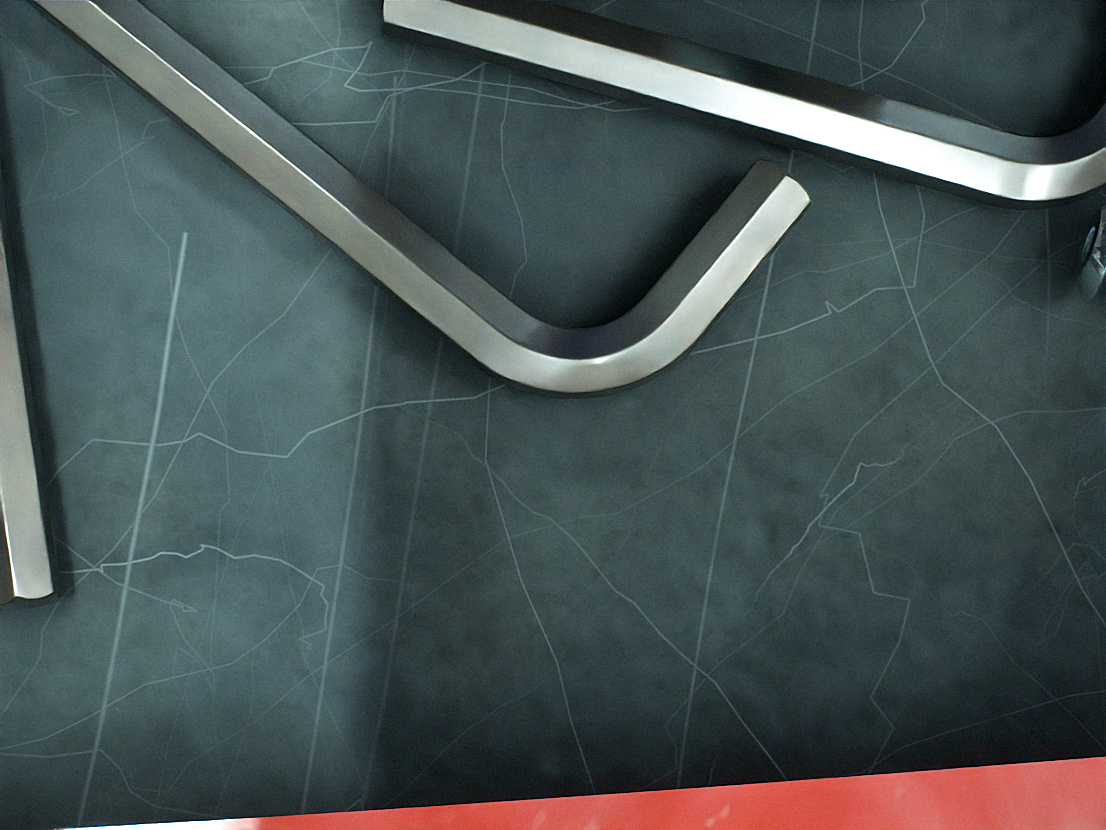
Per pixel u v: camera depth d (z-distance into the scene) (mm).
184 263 376
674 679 366
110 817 363
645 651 366
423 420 372
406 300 366
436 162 379
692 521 370
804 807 309
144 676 366
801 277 376
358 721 365
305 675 366
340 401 373
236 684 366
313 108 380
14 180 379
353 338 374
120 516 370
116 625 367
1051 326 374
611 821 308
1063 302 375
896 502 370
